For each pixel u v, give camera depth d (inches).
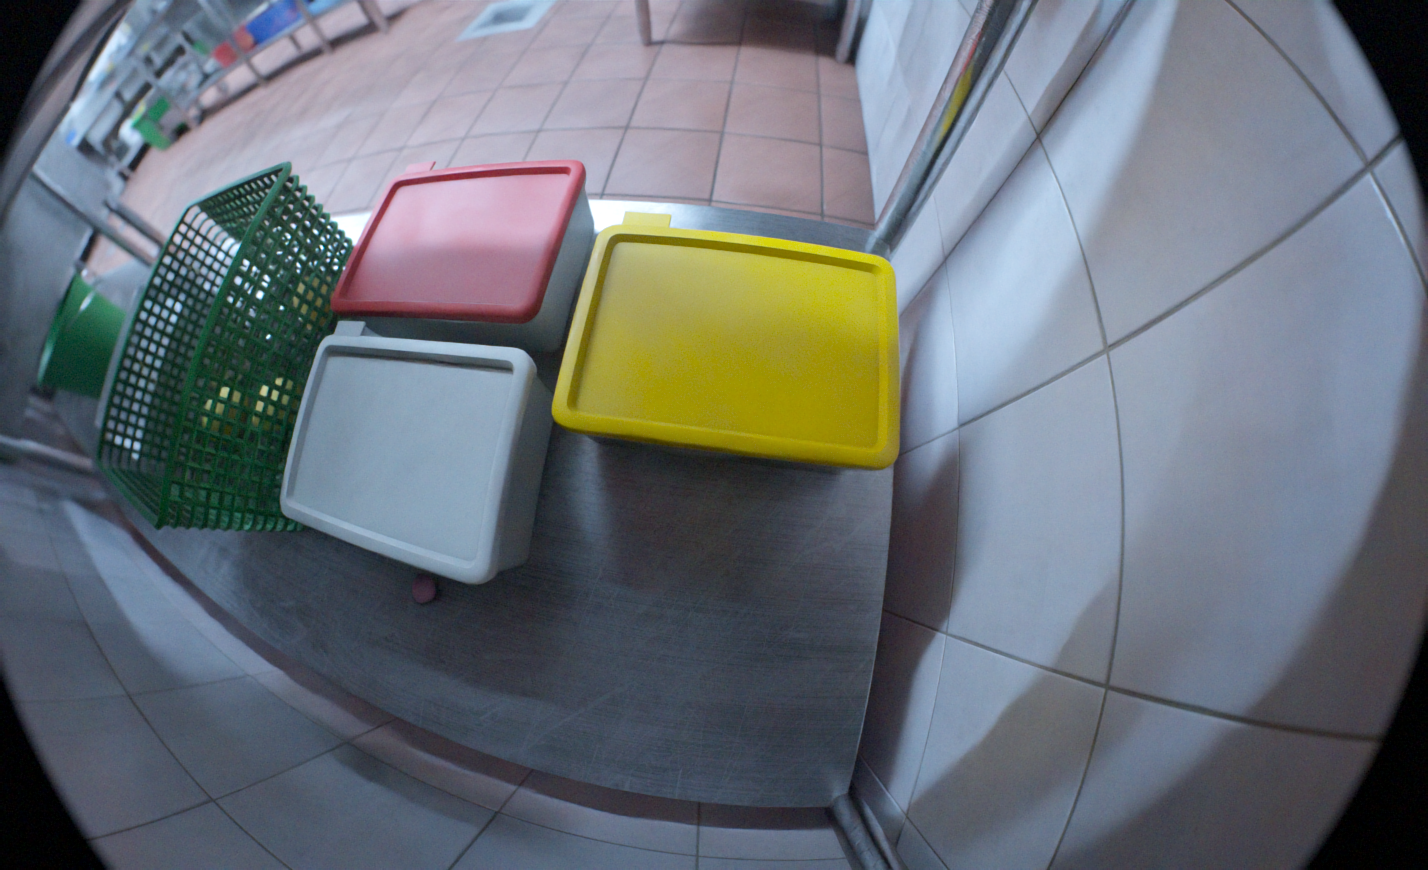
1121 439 7.20
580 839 11.14
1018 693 8.69
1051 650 8.03
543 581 14.01
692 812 14.23
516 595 13.86
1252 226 3.24
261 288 10.47
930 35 16.68
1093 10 5.56
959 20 13.28
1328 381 1.98
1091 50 6.32
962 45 8.46
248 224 12.87
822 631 13.56
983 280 14.10
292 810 6.32
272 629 12.85
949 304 16.97
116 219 41.96
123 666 5.34
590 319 12.58
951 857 7.94
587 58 34.24
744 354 12.40
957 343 16.07
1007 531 11.30
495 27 37.93
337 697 14.86
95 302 11.41
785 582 14.03
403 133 32.39
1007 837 6.40
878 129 27.38
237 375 9.98
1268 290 3.14
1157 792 3.23
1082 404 8.69
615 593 13.94
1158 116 4.91
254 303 10.29
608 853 10.63
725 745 12.50
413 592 12.92
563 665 13.24
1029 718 7.87
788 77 32.90
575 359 12.09
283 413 13.97
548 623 13.63
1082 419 8.65
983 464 13.32
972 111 10.09
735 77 32.79
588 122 31.16
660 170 29.37
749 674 13.20
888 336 12.26
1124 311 7.18
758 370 12.27
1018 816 6.48
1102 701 5.81
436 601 13.70
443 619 13.53
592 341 12.53
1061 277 9.59
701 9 37.14
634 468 15.05
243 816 4.59
